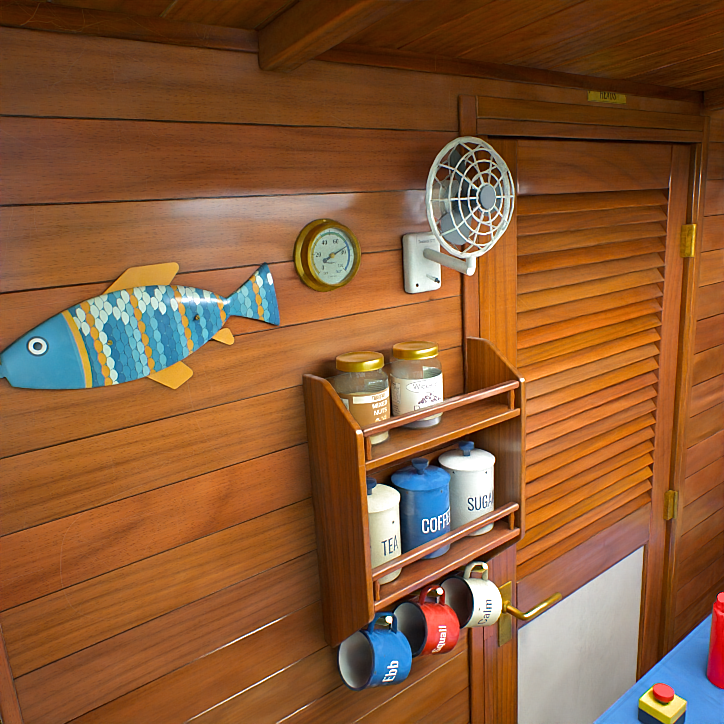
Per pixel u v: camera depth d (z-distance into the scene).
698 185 1.468
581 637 1.513
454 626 1.032
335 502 0.876
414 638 1.067
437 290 1.021
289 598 0.936
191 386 0.788
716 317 1.657
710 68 1.198
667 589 1.716
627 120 1.253
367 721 1.081
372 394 0.852
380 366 0.862
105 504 0.746
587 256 1.279
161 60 0.704
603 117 1.203
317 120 0.837
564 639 1.465
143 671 0.809
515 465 1.033
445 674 1.193
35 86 0.634
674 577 1.730
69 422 0.705
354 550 0.859
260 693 0.931
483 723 1.278
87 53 0.658
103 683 0.778
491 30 0.845
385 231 0.937
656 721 1.262
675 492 1.638
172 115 0.721
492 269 1.097
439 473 0.984
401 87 0.913
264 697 0.936
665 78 1.246
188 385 0.785
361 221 0.907
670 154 1.395
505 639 1.293
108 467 0.740
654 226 1.430
